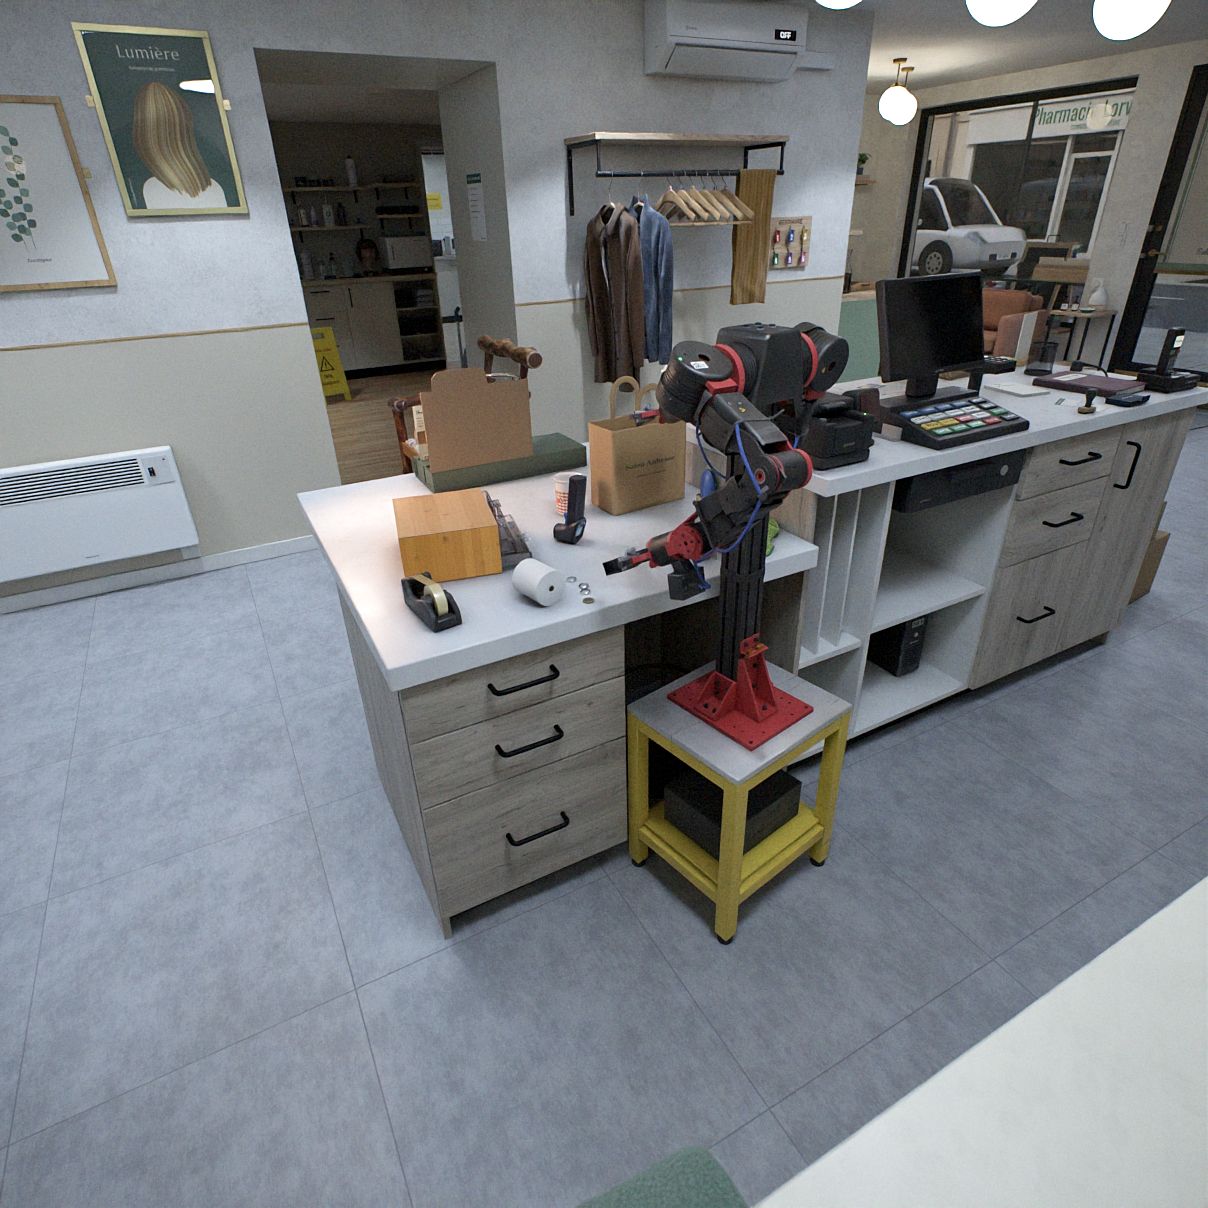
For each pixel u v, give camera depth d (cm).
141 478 305.7
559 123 335.0
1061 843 182.8
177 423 311.1
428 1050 141.9
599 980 153.8
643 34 336.7
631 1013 147.3
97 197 270.2
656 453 183.0
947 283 182.0
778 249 414.7
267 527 345.5
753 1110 130.9
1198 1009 52.9
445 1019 147.3
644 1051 140.6
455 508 159.9
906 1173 44.5
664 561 129.9
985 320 617.9
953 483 179.7
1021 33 450.0
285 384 324.7
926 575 219.8
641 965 156.6
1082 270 620.0
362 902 173.1
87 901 175.6
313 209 681.0
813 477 160.3
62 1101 135.6
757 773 141.8
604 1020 146.2
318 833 192.9
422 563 150.2
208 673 263.0
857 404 172.0
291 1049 142.9
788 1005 147.9
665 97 352.8
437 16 297.1
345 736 228.8
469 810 148.8
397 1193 121.3
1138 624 274.5
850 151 413.2
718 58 340.9
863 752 215.1
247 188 290.3
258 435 327.8
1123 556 237.7
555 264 360.1
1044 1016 52.8
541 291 362.1
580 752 157.4
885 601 206.3
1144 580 287.0
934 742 218.2
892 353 177.2
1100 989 54.5
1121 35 192.8
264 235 299.1
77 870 184.2
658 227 326.8
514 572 144.0
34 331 277.1
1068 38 468.7
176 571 333.4
